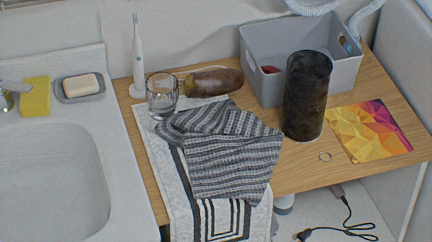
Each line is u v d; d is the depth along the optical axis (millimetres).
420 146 1774
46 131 1758
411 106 1888
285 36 1944
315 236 2050
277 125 1810
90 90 1782
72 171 1810
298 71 1739
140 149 1743
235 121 1750
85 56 1809
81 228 1711
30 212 1750
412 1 1836
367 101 1874
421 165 1823
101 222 1679
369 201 2140
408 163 1750
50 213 1748
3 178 1794
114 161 1662
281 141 1745
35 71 1793
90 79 1796
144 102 1853
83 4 1732
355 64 1827
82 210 1742
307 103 1677
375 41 2011
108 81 1843
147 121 1802
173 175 1686
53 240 1695
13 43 1746
